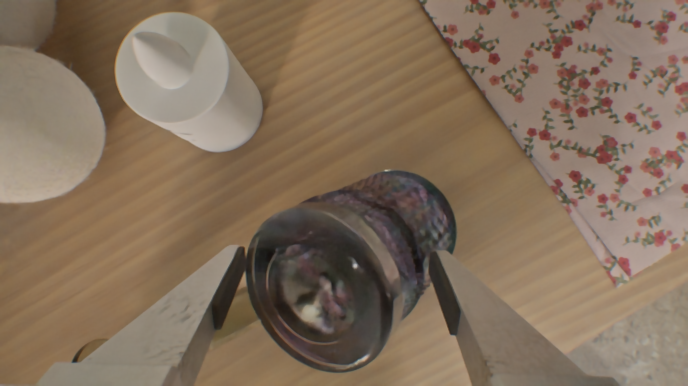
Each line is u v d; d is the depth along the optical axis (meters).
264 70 0.211
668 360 0.974
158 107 0.150
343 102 0.209
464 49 0.208
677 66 0.207
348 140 0.208
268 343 0.202
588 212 0.202
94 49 0.213
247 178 0.208
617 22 0.208
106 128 0.210
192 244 0.206
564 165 0.204
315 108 0.209
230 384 0.201
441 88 0.209
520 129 0.205
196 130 0.163
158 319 0.101
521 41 0.208
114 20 0.214
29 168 0.157
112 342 0.093
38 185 0.164
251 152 0.208
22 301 0.205
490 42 0.208
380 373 0.201
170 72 0.140
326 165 0.208
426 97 0.209
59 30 0.214
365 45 0.211
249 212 0.206
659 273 0.202
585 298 0.202
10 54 0.157
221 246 0.206
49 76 0.161
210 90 0.151
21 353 0.203
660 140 0.205
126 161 0.209
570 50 0.208
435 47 0.211
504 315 0.106
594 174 0.203
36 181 0.162
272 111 0.210
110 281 0.205
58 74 0.165
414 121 0.208
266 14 0.213
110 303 0.204
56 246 0.207
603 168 0.203
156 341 0.093
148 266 0.205
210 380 0.202
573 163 0.204
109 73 0.212
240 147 0.209
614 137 0.205
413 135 0.208
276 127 0.209
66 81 0.167
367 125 0.209
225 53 0.151
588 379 0.084
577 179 0.203
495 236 0.204
